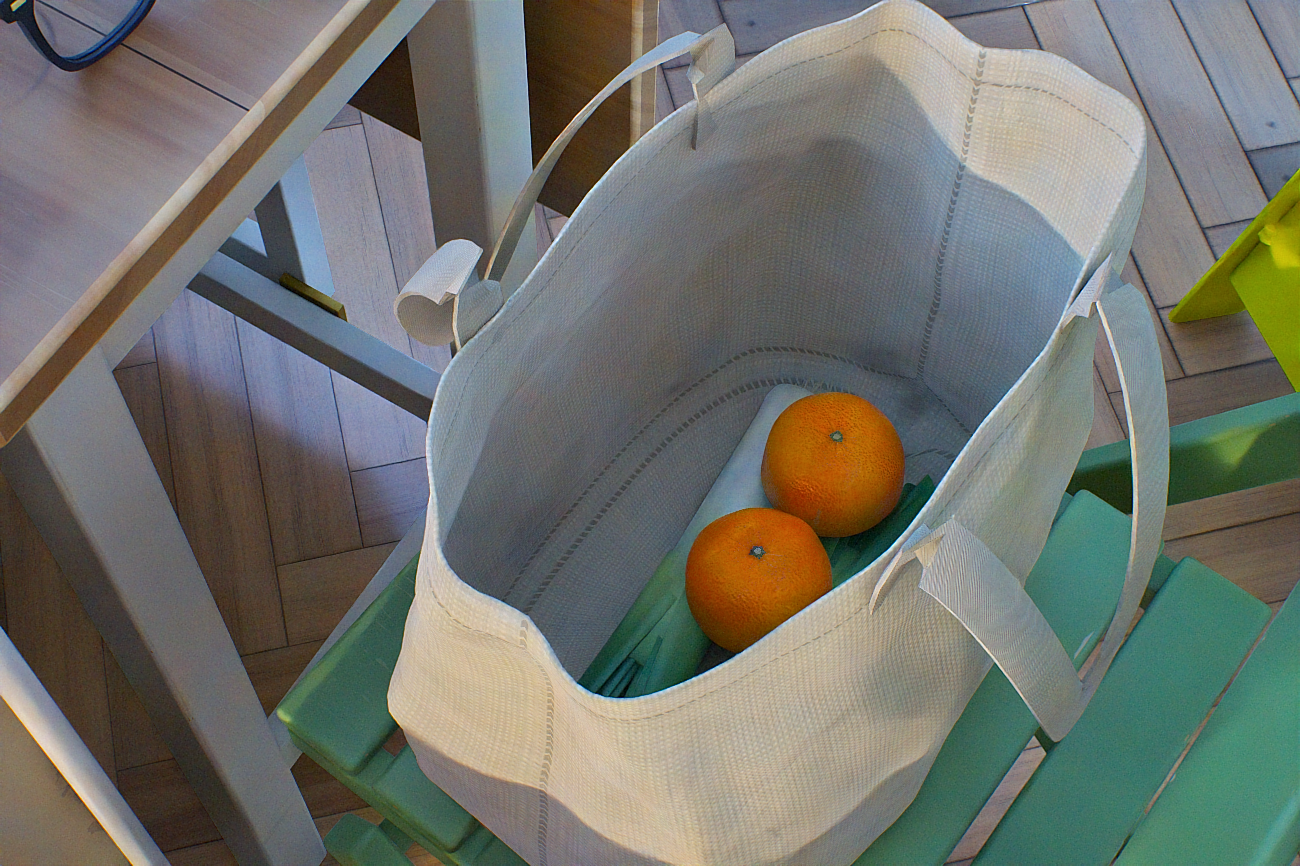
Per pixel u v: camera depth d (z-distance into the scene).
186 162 0.629
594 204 0.686
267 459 1.411
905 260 0.814
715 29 0.689
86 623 1.346
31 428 0.684
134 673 0.928
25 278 0.606
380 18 0.682
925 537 0.593
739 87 0.716
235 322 1.469
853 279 0.844
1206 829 0.625
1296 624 0.682
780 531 0.785
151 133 0.634
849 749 0.670
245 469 1.407
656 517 0.875
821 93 0.750
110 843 0.857
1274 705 0.652
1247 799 0.620
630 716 0.606
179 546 0.837
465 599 0.605
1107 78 1.598
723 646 0.789
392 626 0.848
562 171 1.062
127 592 0.814
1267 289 1.339
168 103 0.641
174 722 0.971
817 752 0.659
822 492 0.798
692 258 0.819
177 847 1.268
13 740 0.725
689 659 0.811
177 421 1.426
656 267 0.797
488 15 0.856
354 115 1.569
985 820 1.284
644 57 0.708
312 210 1.238
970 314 0.809
